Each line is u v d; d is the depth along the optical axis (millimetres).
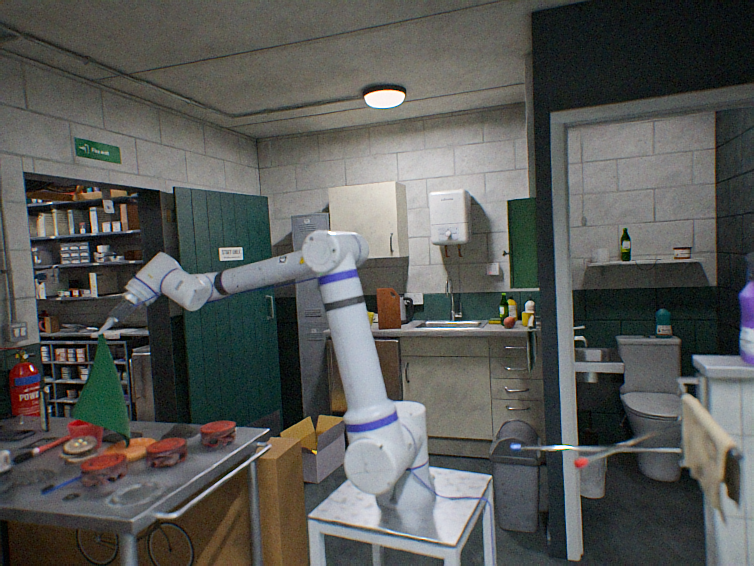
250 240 4035
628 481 3227
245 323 3963
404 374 3754
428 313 4162
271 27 2354
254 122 3967
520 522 2719
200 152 3803
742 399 1261
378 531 1509
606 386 2605
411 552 2589
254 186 4472
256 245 4096
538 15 2340
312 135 4365
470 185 3985
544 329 2428
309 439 3772
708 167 3493
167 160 3477
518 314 3942
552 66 2336
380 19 2330
